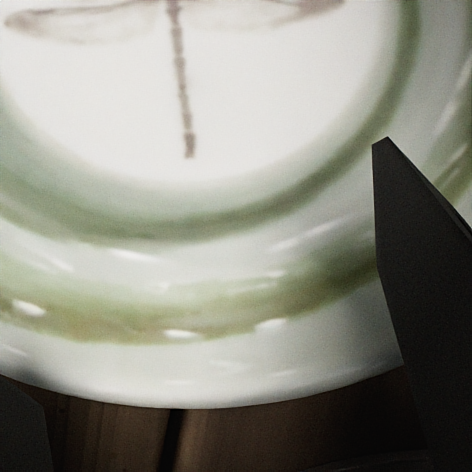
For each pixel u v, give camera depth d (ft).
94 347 0.530
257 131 0.507
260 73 0.492
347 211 0.516
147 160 0.519
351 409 0.626
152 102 0.503
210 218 0.530
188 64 0.491
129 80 0.498
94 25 0.485
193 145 0.513
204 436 0.644
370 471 0.633
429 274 0.280
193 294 0.537
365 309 0.512
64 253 0.536
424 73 0.482
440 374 0.254
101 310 0.536
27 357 0.523
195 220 0.531
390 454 0.636
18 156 0.519
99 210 0.531
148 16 0.481
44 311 0.532
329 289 0.522
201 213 0.529
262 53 0.487
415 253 0.289
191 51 0.488
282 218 0.525
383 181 0.319
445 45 0.474
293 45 0.484
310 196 0.518
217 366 0.526
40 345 0.526
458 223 0.298
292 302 0.527
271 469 0.653
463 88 0.479
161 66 0.493
